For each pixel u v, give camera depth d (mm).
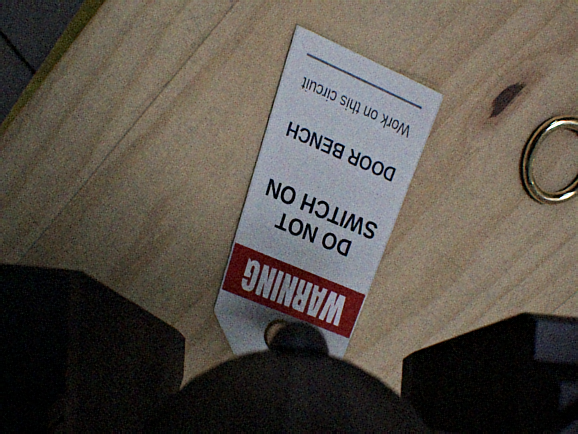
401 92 256
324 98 256
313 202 273
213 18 245
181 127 261
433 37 251
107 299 124
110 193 270
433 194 275
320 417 60
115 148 263
